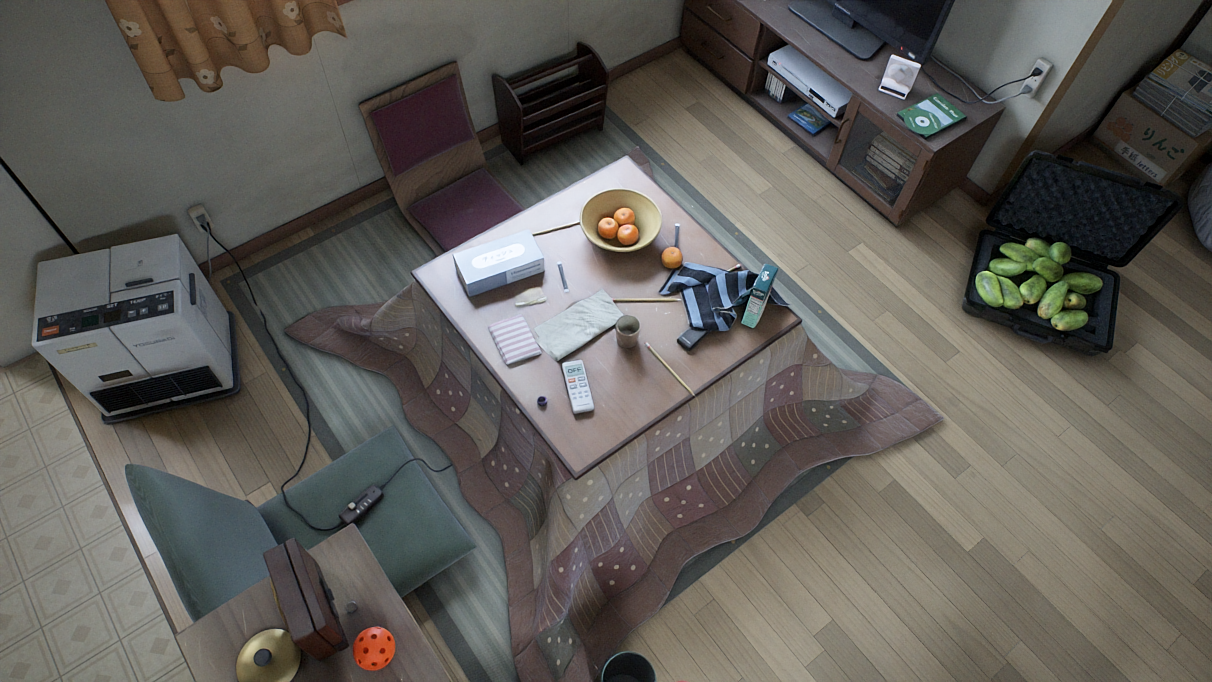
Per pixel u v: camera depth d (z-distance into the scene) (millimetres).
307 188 2777
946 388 2631
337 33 2321
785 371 2404
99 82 2104
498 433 2361
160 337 2229
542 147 3070
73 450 2410
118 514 2310
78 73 2057
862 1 2794
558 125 3017
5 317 2431
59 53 1997
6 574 2210
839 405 2547
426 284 2310
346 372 2580
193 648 1448
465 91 2914
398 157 2779
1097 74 2774
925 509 2405
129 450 2416
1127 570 2327
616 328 2158
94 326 2145
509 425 2254
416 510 2218
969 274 2791
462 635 2164
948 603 2258
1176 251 2979
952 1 2541
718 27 3173
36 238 2316
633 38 3276
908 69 2699
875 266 2891
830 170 3122
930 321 2771
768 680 2133
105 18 2006
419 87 2724
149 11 2027
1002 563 2325
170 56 2141
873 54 2851
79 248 2402
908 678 2148
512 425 2228
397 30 2556
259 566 1917
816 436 2497
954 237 2977
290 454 2427
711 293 2276
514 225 2438
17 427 2443
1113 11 2409
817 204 3040
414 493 2248
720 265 2384
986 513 2405
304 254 2826
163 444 2430
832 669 2154
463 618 2187
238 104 2394
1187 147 2965
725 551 2312
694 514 2348
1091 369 2690
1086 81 2751
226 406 2505
